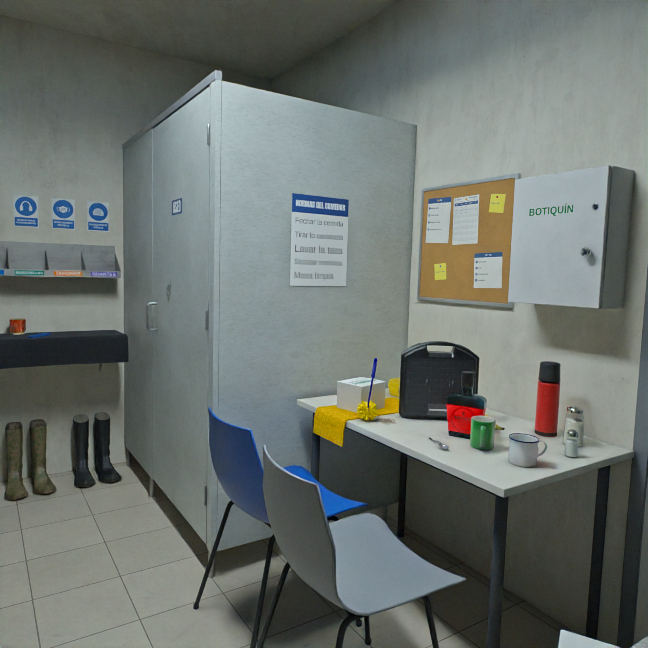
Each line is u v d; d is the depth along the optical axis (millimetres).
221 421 1836
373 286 2604
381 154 2558
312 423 2375
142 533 2661
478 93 2333
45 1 2852
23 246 3184
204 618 2030
